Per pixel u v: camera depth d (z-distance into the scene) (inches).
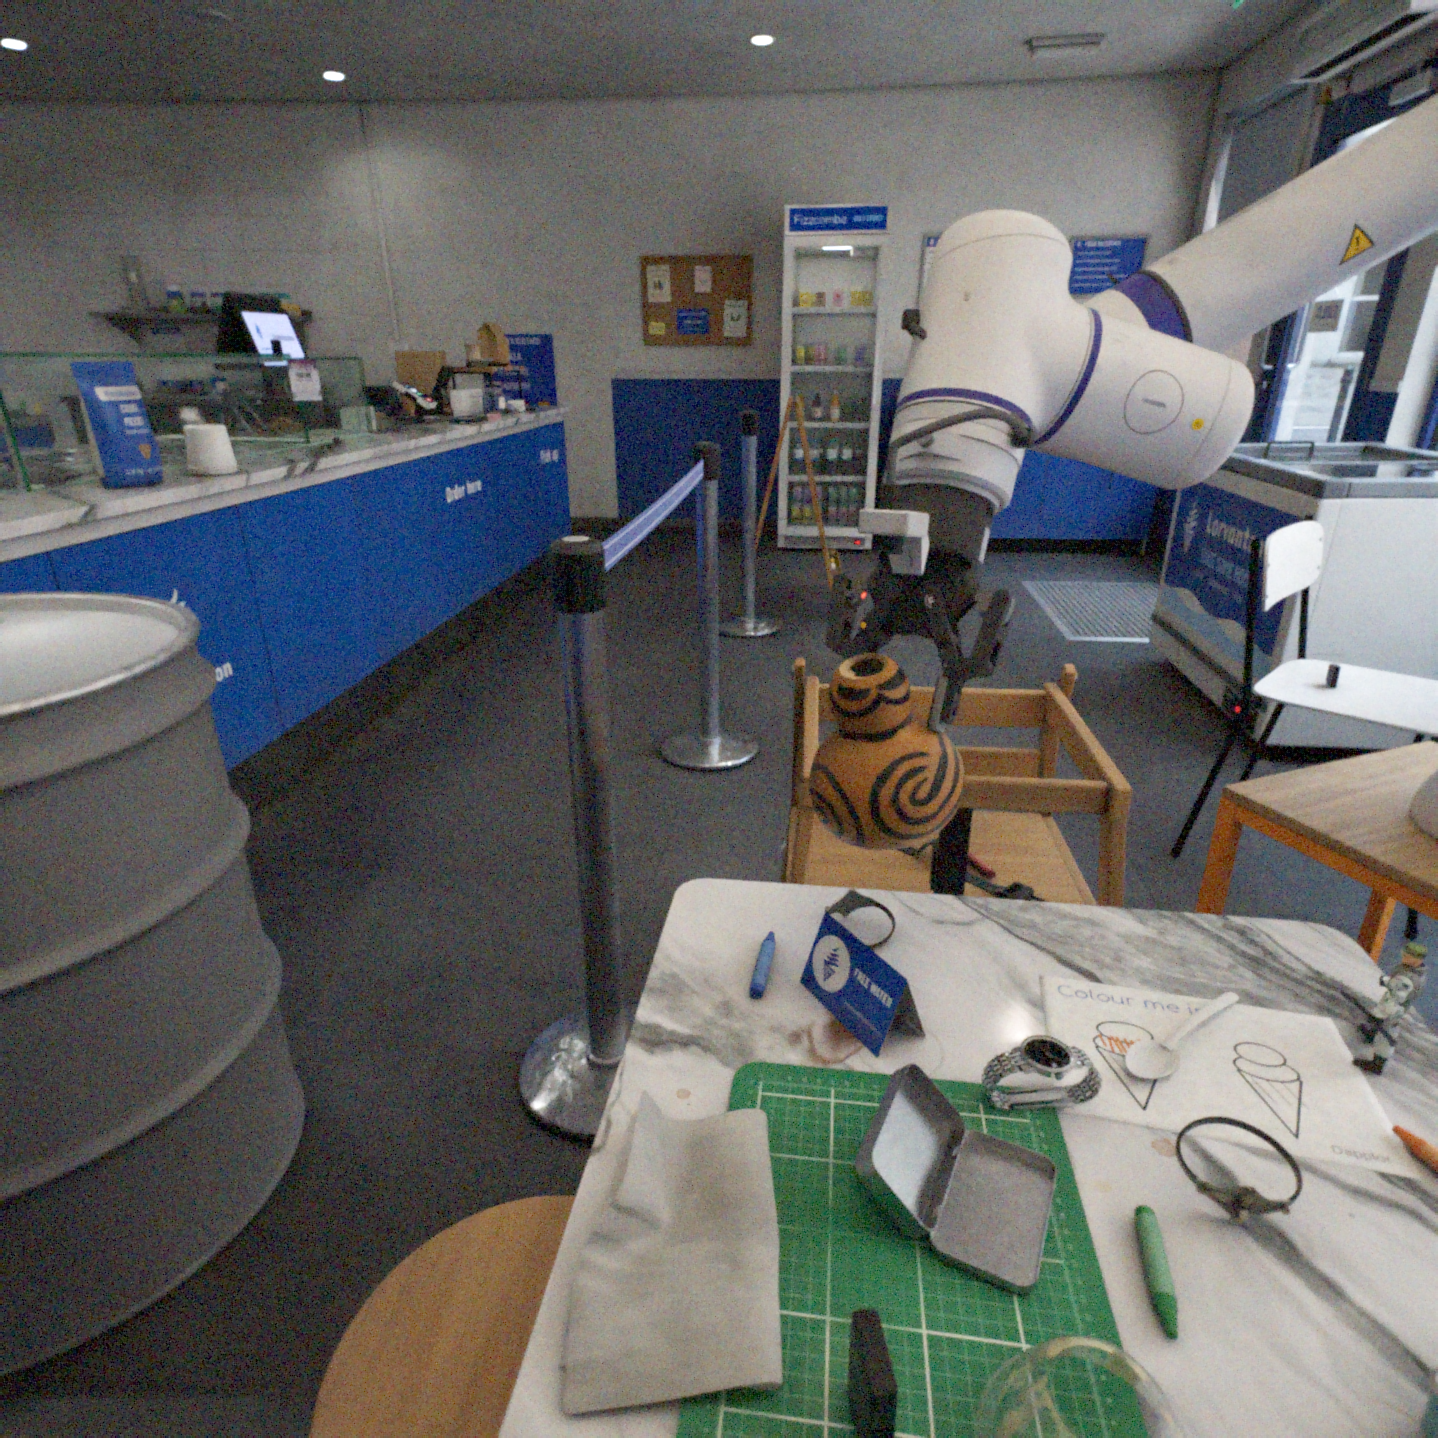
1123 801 42.96
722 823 99.85
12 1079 43.09
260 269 245.30
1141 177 216.02
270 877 90.20
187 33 183.10
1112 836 43.92
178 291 244.99
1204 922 32.66
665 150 224.37
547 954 78.40
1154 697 135.46
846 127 218.53
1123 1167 23.02
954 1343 18.94
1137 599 186.88
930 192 221.48
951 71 203.61
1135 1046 26.42
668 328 238.68
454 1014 71.49
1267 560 80.98
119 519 81.34
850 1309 19.56
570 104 223.14
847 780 25.14
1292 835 45.86
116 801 43.70
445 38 181.88
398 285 242.75
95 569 79.09
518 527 183.74
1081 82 210.69
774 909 33.34
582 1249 20.94
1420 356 134.50
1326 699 84.38
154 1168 49.02
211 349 254.56
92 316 242.76
